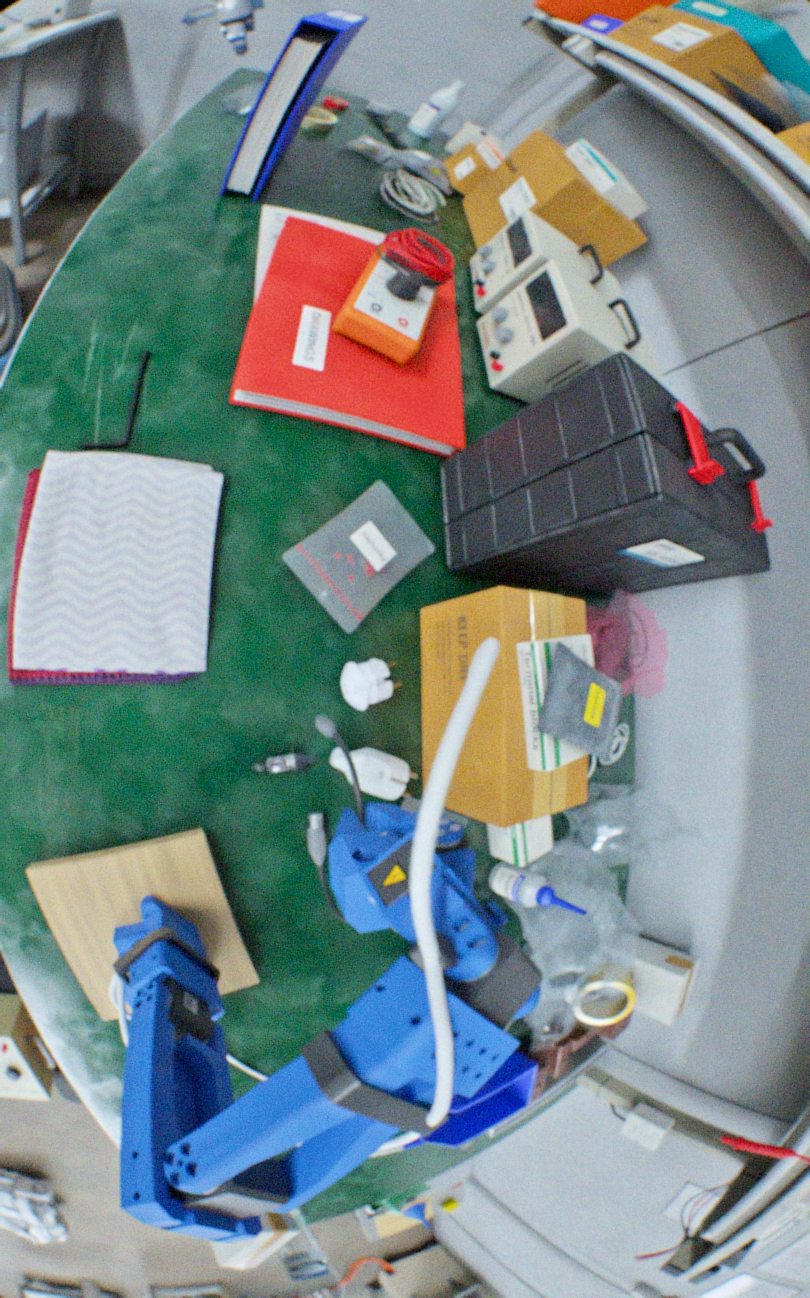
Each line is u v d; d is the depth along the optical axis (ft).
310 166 1.224
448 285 1.485
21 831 0.729
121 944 0.737
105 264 0.812
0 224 1.632
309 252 1.136
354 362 1.217
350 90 1.875
